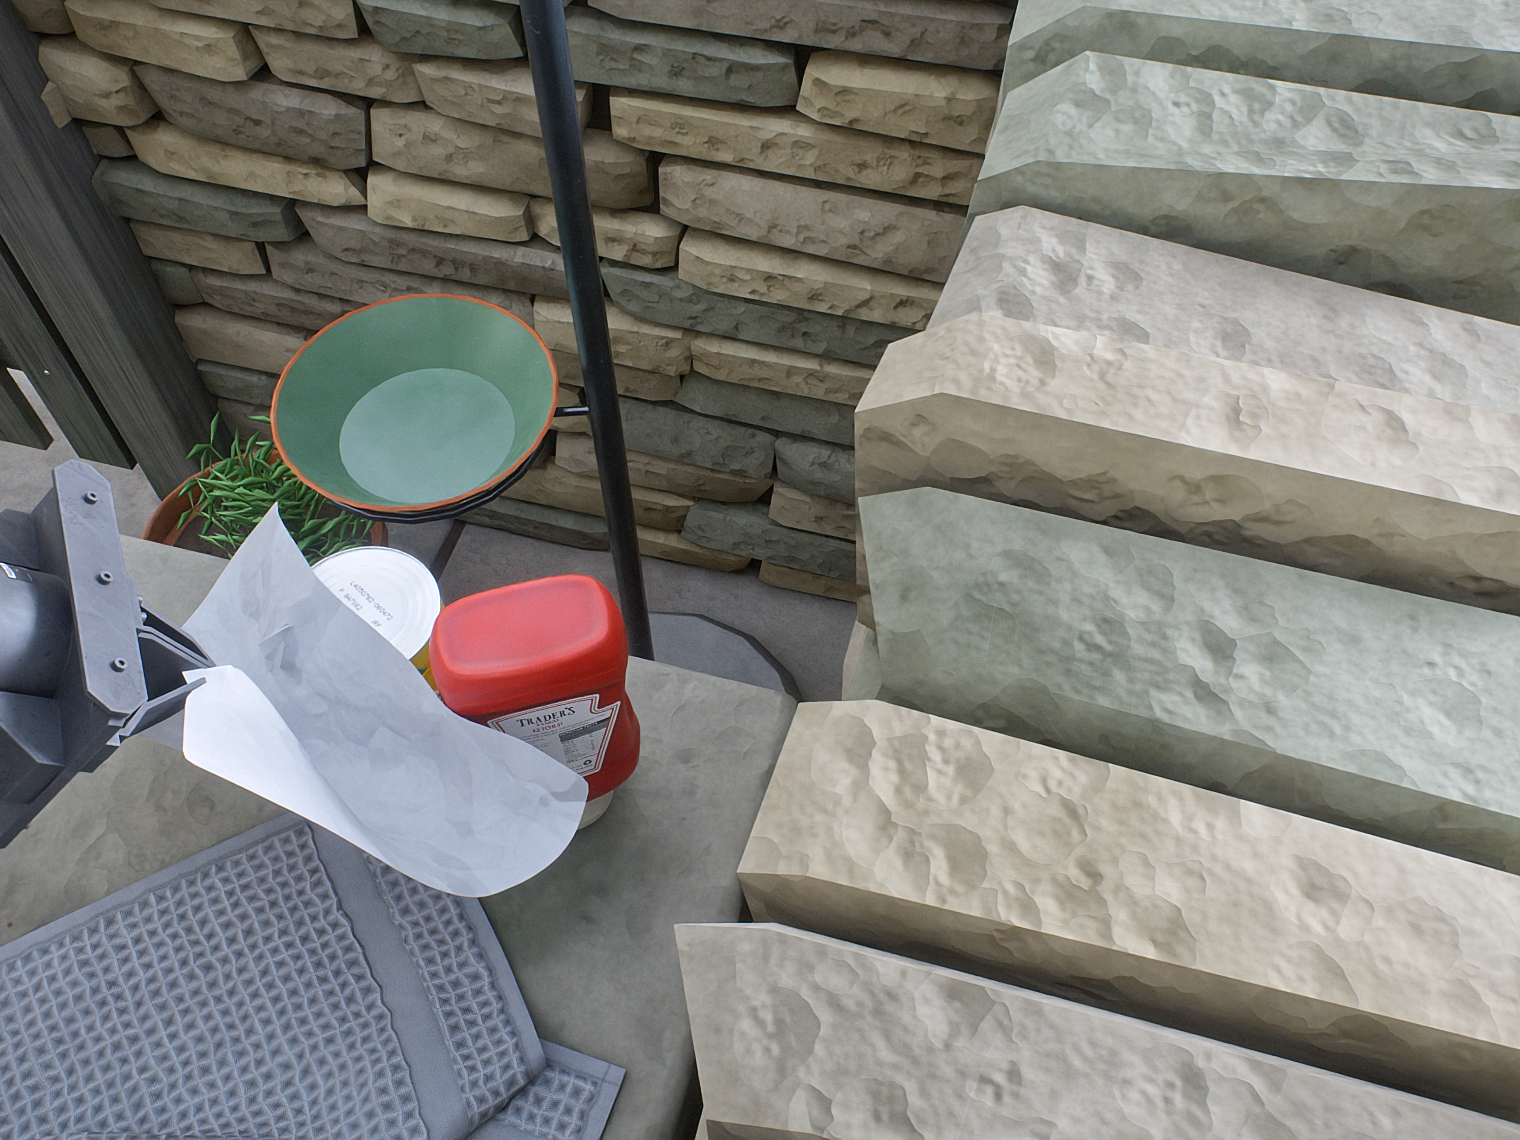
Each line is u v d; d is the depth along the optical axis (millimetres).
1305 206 596
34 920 738
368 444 1129
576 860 749
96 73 1354
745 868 460
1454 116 609
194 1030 700
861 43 1115
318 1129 668
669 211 1310
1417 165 591
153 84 1361
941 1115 399
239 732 564
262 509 1451
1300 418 502
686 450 1589
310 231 1472
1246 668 487
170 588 847
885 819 455
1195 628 495
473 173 1341
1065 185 619
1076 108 624
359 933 725
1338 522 503
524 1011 700
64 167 1426
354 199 1416
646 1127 677
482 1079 672
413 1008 700
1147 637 494
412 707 670
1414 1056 428
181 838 760
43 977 716
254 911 732
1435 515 491
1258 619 496
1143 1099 404
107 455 1794
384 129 1332
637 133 1244
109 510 543
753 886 464
